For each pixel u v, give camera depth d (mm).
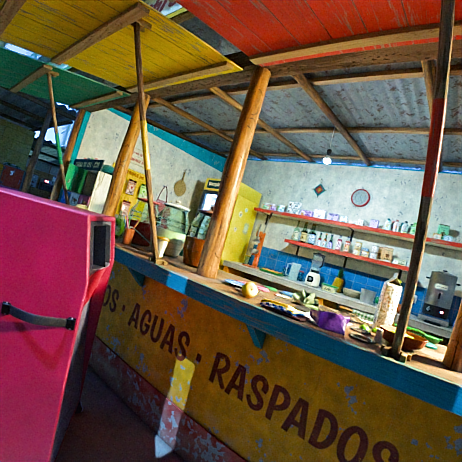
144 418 1552
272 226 4142
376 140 2872
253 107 1546
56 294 875
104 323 1962
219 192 1547
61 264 877
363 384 969
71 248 883
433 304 2493
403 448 851
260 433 1154
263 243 4178
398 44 1062
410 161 3128
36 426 866
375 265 3229
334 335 928
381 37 1012
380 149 3106
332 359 878
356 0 874
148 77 1865
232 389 1276
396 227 3003
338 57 1303
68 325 881
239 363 1282
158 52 1486
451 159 2803
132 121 2267
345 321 988
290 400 1111
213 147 4813
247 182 4557
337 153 3634
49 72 1887
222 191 1535
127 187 3545
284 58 1323
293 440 1069
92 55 1600
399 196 3203
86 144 3129
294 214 3702
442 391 689
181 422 1394
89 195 2751
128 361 1737
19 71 1955
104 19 1204
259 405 1183
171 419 1436
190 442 1338
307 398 1074
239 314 1113
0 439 837
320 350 906
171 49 1436
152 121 3750
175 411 1430
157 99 2862
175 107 3044
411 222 3079
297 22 1059
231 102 2560
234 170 1531
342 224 3309
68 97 2542
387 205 3267
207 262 1515
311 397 1066
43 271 864
